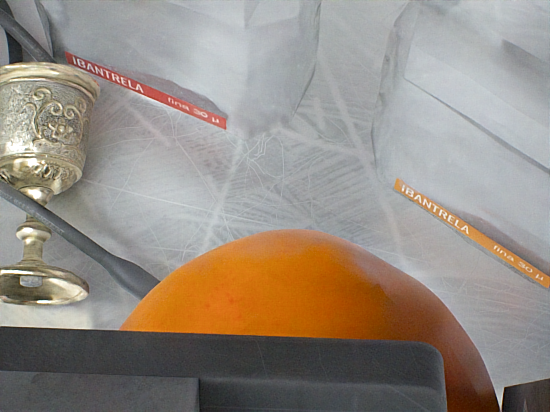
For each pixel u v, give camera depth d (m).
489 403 0.236
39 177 0.521
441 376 0.145
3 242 0.545
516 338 0.535
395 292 0.231
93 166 0.556
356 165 0.558
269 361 0.144
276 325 0.222
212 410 0.144
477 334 0.535
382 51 0.575
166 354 0.145
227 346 0.146
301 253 0.231
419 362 0.144
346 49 0.575
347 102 0.567
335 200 0.553
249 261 0.230
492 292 0.541
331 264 0.230
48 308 0.536
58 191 0.531
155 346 0.146
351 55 0.574
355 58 0.573
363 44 0.576
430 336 0.230
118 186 0.553
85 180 0.554
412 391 0.142
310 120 0.564
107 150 0.558
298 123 0.563
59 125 0.521
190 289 0.231
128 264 0.521
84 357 0.144
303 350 0.146
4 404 0.139
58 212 0.549
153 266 0.542
